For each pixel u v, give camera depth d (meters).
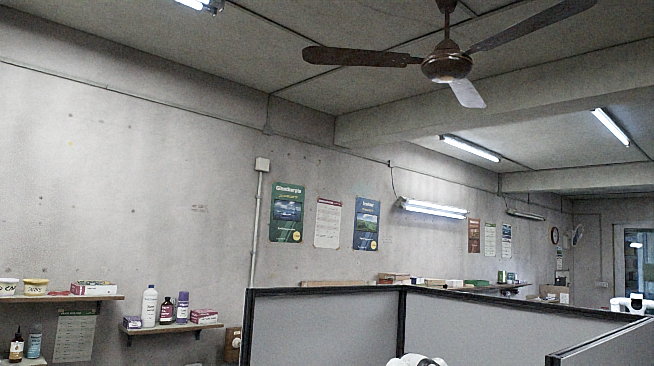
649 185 4.533
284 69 2.703
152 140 2.548
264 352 2.219
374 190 3.918
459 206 4.940
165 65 2.632
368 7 1.932
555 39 2.088
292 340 2.345
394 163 4.129
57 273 2.155
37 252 2.100
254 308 2.154
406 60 1.724
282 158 3.216
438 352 2.719
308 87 2.995
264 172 3.095
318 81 2.872
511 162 4.990
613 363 1.316
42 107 2.156
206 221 2.757
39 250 2.106
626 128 3.405
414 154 4.389
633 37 1.998
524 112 2.477
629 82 2.023
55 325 2.130
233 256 2.875
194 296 2.665
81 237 2.246
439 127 2.904
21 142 2.082
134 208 2.449
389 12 1.962
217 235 2.804
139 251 2.452
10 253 2.019
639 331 1.571
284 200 3.201
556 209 7.131
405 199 4.005
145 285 2.462
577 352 1.103
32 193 2.102
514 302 2.369
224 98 2.907
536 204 6.526
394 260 4.053
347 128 3.494
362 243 3.759
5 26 2.057
